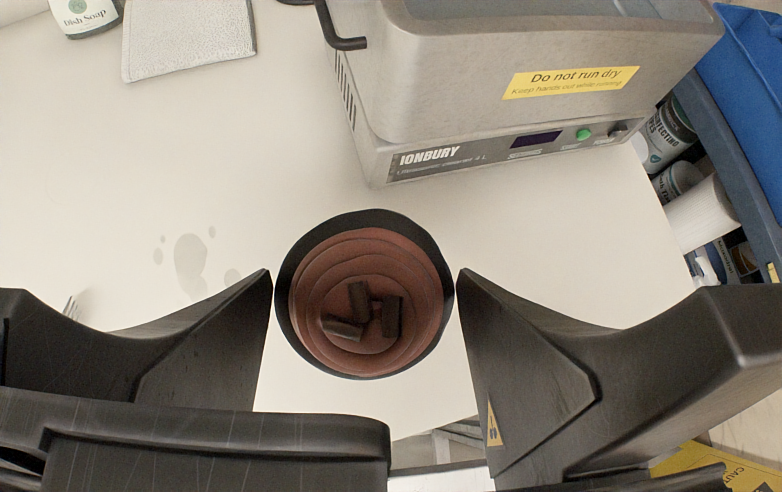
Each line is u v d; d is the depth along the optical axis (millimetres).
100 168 379
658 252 416
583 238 410
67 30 406
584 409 68
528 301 109
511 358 102
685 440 63
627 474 74
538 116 340
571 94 317
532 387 90
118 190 374
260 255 370
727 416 53
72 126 390
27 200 360
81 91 405
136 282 349
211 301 107
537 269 394
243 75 429
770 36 543
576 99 327
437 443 1045
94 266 349
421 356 163
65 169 375
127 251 357
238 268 364
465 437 791
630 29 251
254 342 132
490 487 344
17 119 387
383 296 132
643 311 392
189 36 418
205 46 416
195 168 389
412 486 339
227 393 106
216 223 375
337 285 135
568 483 74
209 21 429
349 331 132
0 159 370
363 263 139
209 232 370
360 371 147
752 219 524
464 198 409
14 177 365
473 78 270
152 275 353
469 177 417
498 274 388
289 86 430
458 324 369
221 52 420
